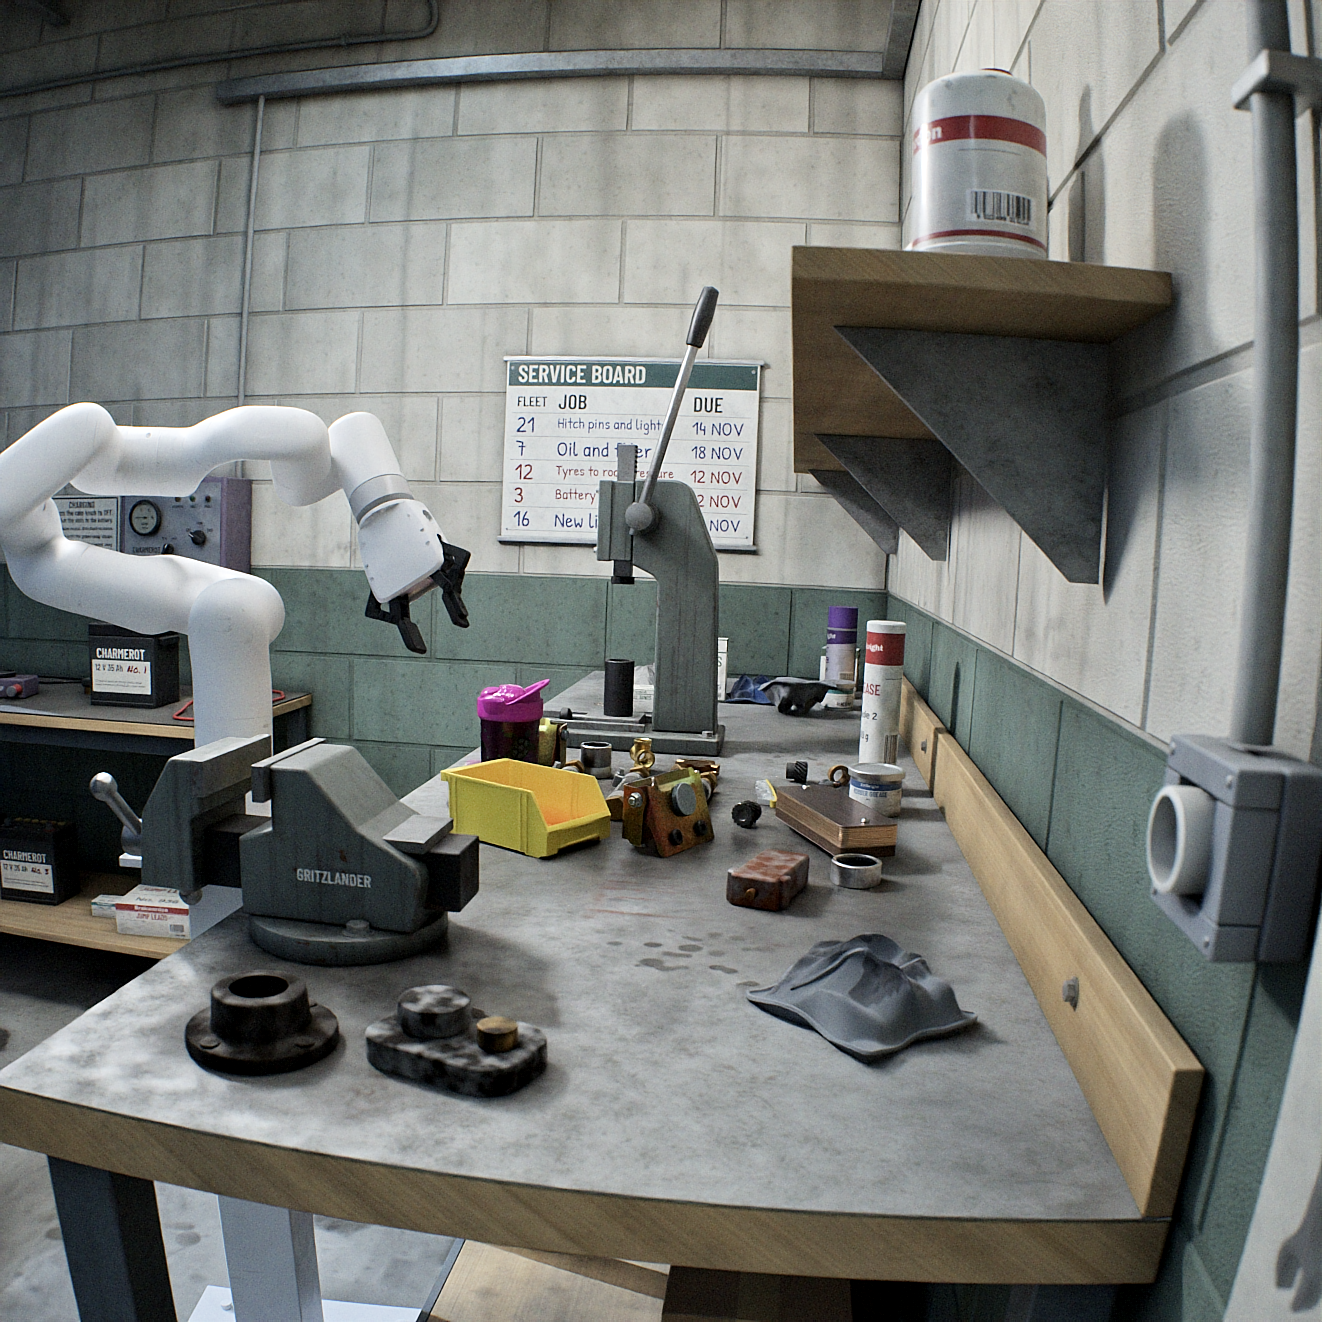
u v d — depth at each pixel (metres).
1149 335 0.684
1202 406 0.587
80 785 3.010
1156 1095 0.534
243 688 1.246
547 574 2.770
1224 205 0.539
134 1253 0.631
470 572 2.791
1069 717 0.875
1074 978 0.716
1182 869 0.439
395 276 2.704
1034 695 1.014
